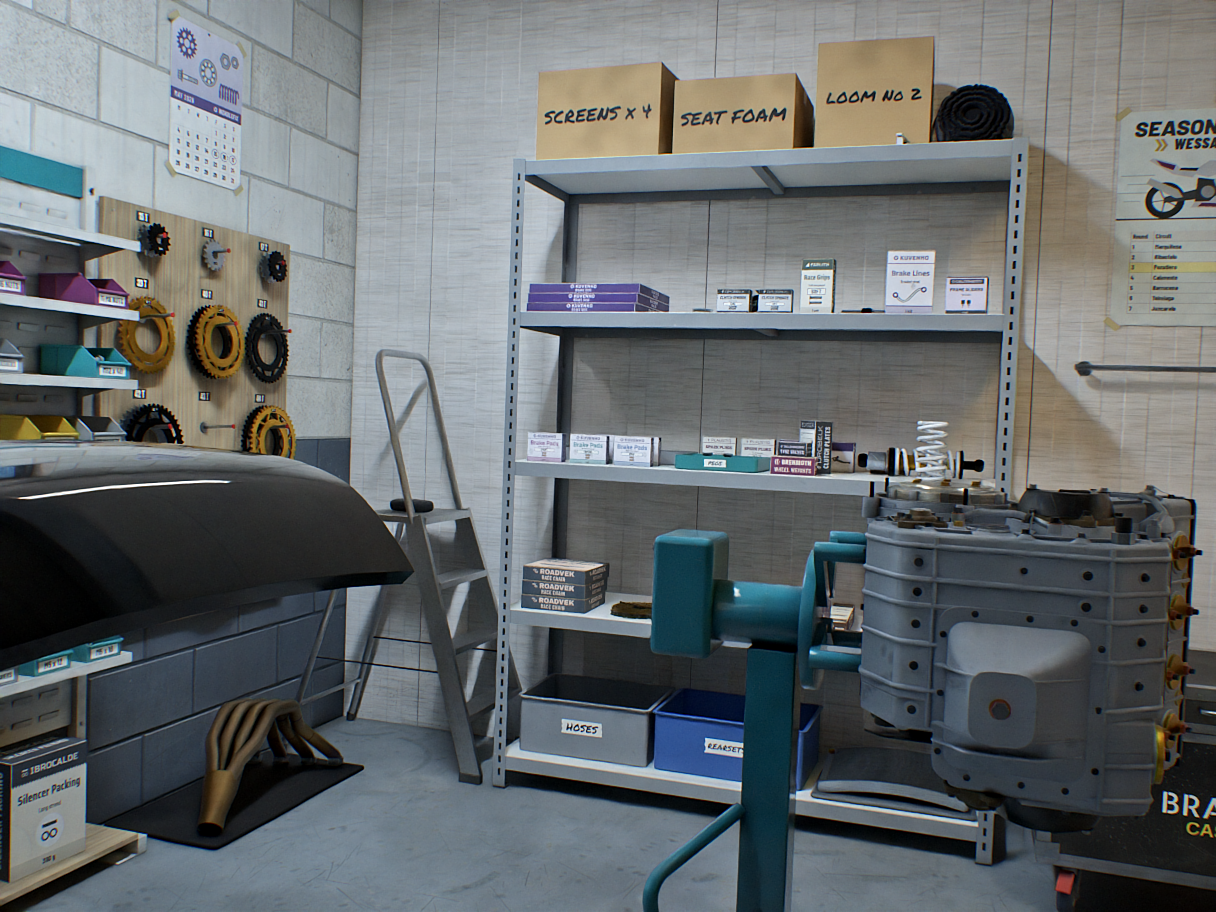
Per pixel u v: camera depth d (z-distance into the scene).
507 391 3.209
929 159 2.950
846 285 3.330
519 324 3.191
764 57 3.391
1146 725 1.256
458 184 3.745
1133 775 1.259
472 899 2.509
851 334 3.319
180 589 0.172
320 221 3.667
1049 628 1.267
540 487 3.676
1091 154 3.098
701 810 3.129
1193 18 3.007
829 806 2.936
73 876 2.551
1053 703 1.237
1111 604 1.245
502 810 3.071
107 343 2.774
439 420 3.692
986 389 3.206
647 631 3.091
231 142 3.217
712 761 3.103
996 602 1.292
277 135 3.425
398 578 0.219
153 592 0.169
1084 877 2.760
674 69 3.488
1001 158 2.909
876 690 1.382
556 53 3.616
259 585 0.183
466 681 3.784
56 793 2.472
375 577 0.212
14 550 0.165
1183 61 3.017
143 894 2.472
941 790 2.912
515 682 3.665
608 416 3.588
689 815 3.086
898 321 2.845
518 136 3.669
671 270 3.506
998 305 3.188
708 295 3.469
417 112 3.787
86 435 2.522
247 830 2.837
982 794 1.311
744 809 1.572
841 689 3.366
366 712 3.916
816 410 3.370
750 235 3.420
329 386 3.764
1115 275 3.083
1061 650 1.247
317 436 3.713
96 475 0.193
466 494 3.764
